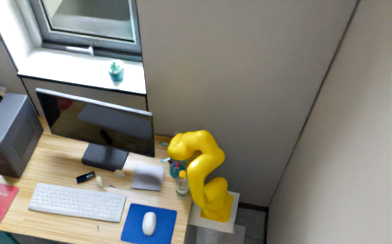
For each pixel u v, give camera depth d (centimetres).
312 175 156.4
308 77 162.4
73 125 189.0
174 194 194.3
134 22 183.6
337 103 137.0
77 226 183.5
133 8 177.1
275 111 183.5
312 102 174.1
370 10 117.4
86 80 192.6
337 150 127.9
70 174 199.2
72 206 187.0
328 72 160.0
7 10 177.4
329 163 134.8
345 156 118.6
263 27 146.0
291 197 192.2
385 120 92.9
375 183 92.8
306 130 182.3
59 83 194.0
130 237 180.7
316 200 144.0
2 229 181.7
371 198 93.7
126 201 191.5
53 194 190.7
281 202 218.5
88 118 181.6
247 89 174.8
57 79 192.6
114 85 191.2
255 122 192.9
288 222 189.5
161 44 162.0
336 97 139.6
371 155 98.1
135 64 199.8
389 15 101.3
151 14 150.3
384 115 94.0
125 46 197.3
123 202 189.2
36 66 197.2
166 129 211.4
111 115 175.6
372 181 94.8
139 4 147.5
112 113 174.4
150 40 161.3
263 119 189.9
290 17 140.4
